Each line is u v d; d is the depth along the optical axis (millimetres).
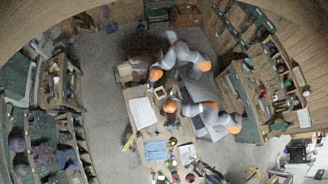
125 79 1679
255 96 1670
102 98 2308
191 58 1067
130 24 2934
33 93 1106
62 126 1585
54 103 1357
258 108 1602
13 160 492
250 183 1997
